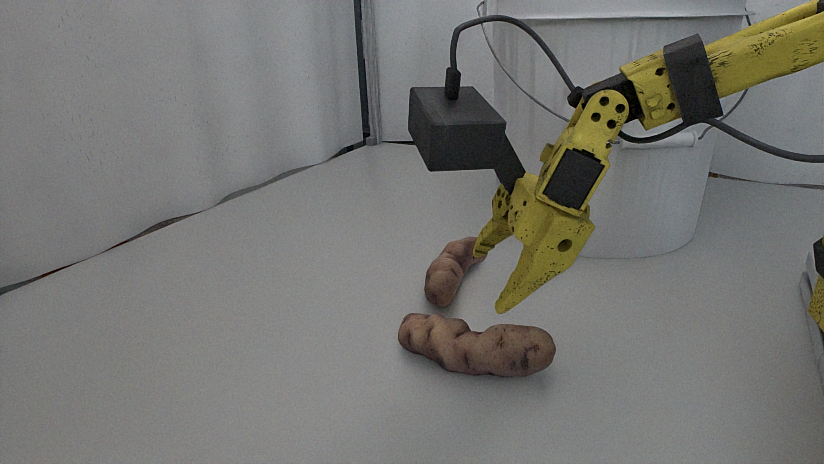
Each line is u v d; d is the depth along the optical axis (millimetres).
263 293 561
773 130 796
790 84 763
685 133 524
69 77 612
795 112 773
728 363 418
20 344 485
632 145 522
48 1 576
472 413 381
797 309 484
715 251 607
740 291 520
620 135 331
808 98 761
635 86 284
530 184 345
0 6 536
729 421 359
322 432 370
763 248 608
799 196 763
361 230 712
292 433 370
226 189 876
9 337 497
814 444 334
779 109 782
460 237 676
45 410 398
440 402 394
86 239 658
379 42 1107
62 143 613
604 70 515
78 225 646
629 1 482
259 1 865
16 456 354
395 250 648
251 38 859
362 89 1655
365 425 374
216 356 459
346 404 396
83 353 469
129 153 708
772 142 802
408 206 791
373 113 1148
